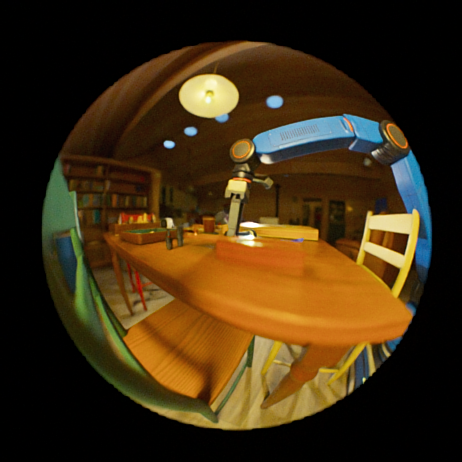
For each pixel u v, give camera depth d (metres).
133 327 0.273
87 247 1.116
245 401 0.244
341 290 0.108
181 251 0.277
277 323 0.088
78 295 0.055
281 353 0.533
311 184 4.396
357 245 1.169
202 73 0.830
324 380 0.264
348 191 3.874
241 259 0.201
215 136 3.504
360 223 3.883
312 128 0.217
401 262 0.162
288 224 5.455
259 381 0.361
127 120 1.244
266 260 0.178
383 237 0.821
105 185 1.303
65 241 0.522
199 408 0.067
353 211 3.995
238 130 3.161
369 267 0.965
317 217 7.221
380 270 0.796
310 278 0.148
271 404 0.158
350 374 0.196
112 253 0.610
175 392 0.056
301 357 0.120
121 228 0.478
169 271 0.164
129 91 0.556
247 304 0.103
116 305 0.750
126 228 0.503
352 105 1.159
